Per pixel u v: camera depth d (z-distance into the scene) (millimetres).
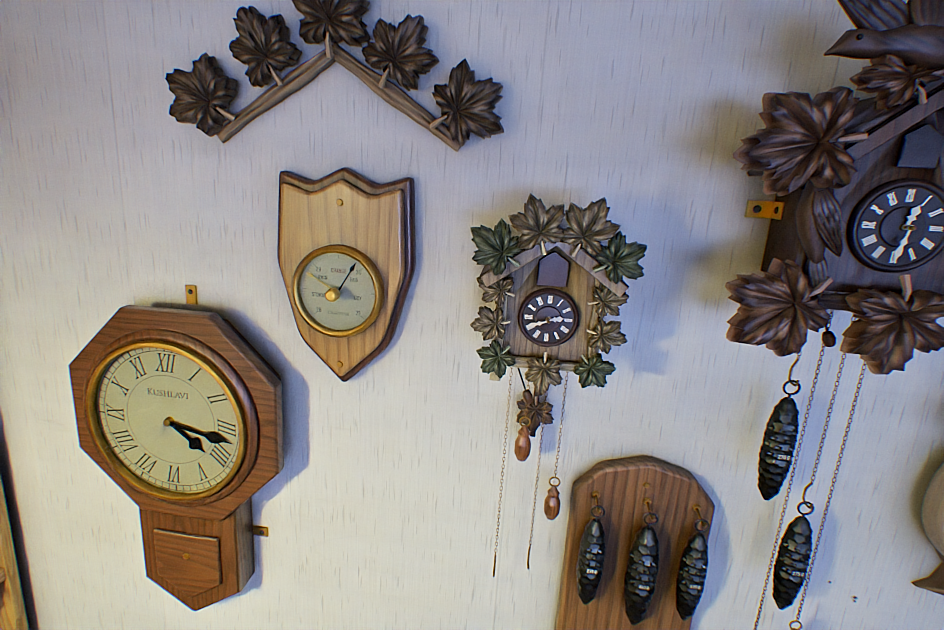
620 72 569
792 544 591
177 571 762
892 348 462
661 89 566
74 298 744
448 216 634
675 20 549
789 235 534
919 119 421
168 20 630
